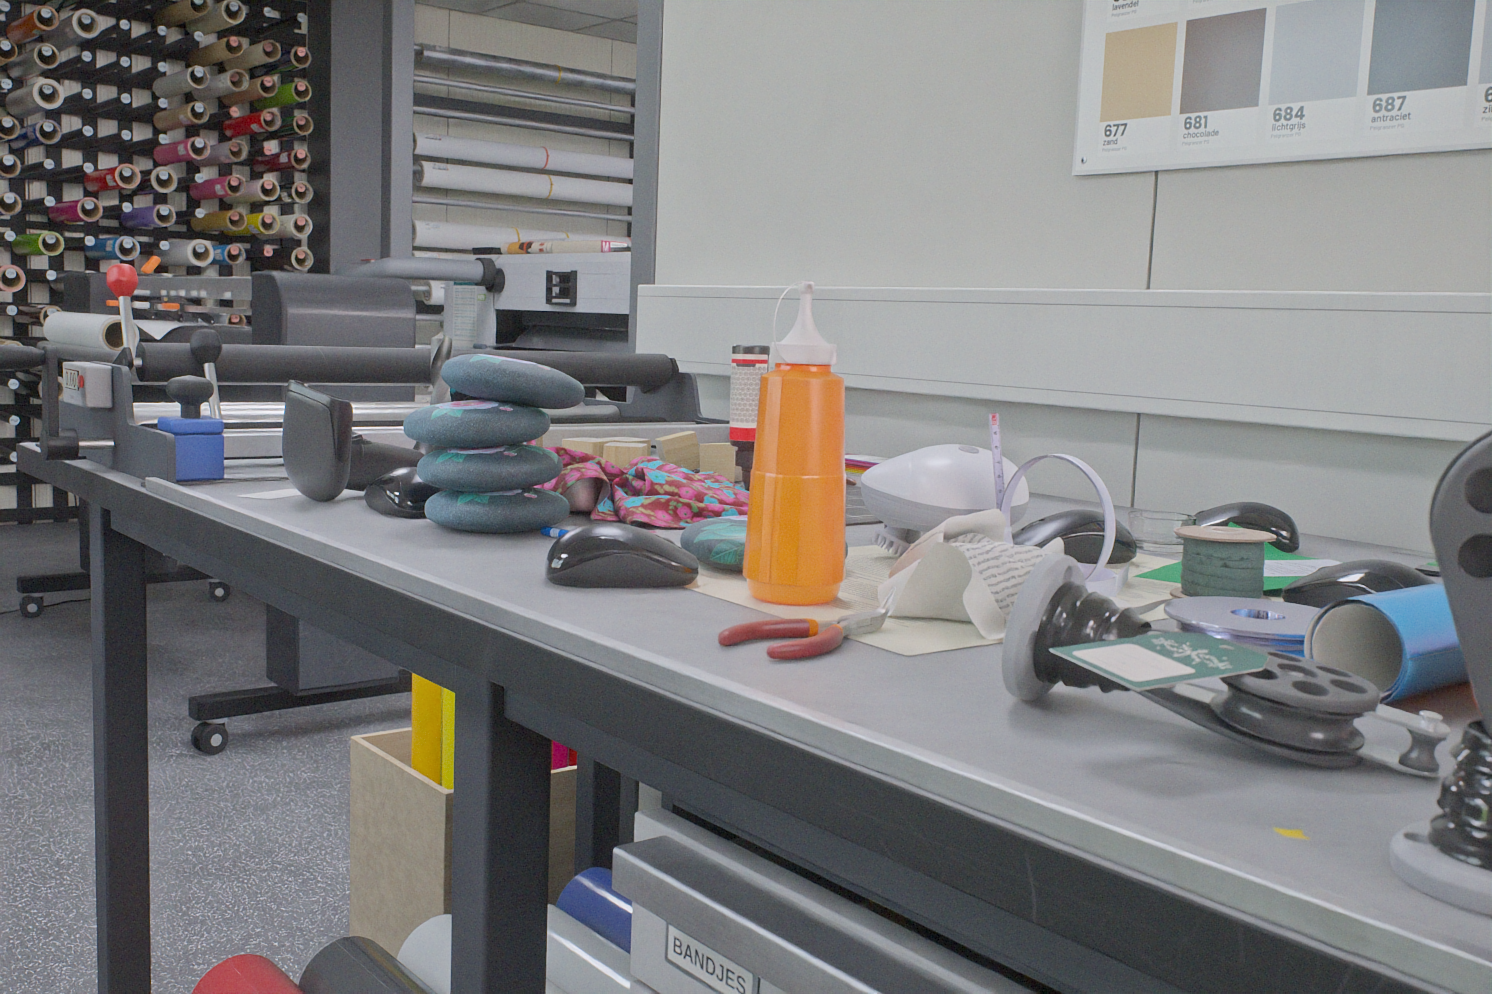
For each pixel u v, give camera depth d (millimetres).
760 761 610
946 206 1659
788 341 874
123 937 1693
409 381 1621
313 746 3493
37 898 2551
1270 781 569
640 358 1811
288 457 1260
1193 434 1417
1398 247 1248
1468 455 450
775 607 872
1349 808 539
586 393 6287
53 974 2269
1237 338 1311
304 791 3168
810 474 866
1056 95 1528
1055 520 1089
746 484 1436
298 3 7132
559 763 2411
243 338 3639
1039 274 1557
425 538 1086
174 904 2549
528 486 1113
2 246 6433
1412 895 456
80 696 3846
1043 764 579
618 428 1651
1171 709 622
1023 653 648
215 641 4527
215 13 6455
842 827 572
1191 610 806
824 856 691
